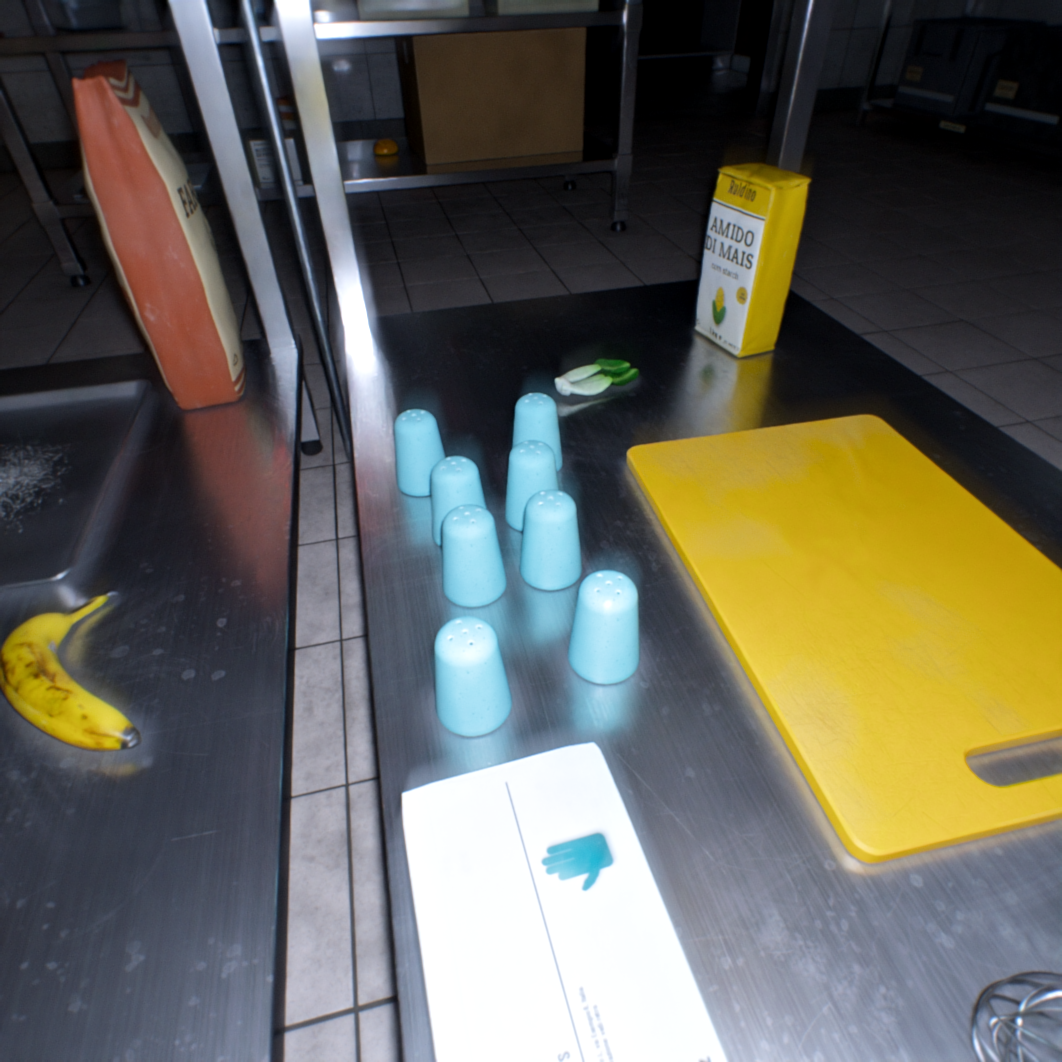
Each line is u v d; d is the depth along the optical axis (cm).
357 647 82.7
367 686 78.2
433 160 193.3
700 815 42.8
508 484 63.2
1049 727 45.4
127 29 159.3
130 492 74.5
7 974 38.7
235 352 87.7
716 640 53.8
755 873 40.1
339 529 100.2
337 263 96.6
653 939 31.7
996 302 158.8
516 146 197.2
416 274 182.6
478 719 46.5
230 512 71.3
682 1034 28.9
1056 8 270.9
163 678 54.7
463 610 57.0
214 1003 37.4
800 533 61.2
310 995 54.8
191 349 83.2
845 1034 34.0
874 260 182.7
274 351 101.3
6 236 218.7
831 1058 33.3
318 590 90.5
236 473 76.9
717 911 38.5
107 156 69.3
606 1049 28.5
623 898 33.1
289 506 71.9
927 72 289.9
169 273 77.5
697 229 207.0
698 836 41.8
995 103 262.4
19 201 252.7
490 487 70.3
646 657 52.7
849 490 65.9
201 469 77.6
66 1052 35.8
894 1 294.8
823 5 90.8
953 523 61.8
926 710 46.6
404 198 242.9
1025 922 37.7
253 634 58.1
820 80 347.3
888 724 45.9
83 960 39.2
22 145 160.2
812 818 42.5
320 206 91.5
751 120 342.4
